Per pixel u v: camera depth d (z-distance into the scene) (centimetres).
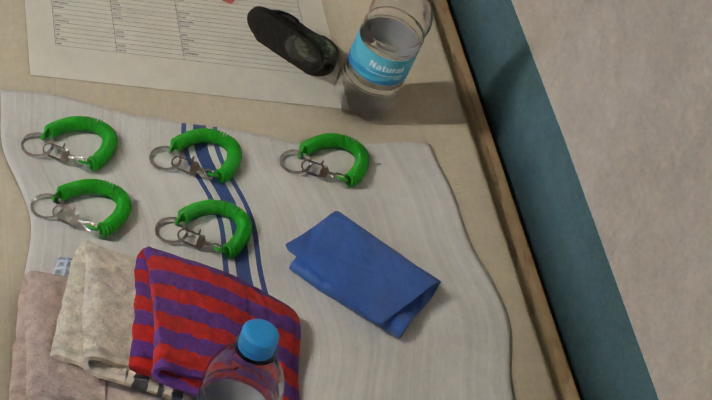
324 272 150.2
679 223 140.4
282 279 151.2
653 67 146.7
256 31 172.1
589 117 156.6
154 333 135.1
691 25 141.6
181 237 152.0
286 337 143.3
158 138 160.1
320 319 148.8
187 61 168.9
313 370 144.5
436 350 149.4
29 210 150.0
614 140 151.8
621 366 146.7
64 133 157.3
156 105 163.5
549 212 162.1
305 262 150.8
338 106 169.3
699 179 138.3
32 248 146.9
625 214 148.8
